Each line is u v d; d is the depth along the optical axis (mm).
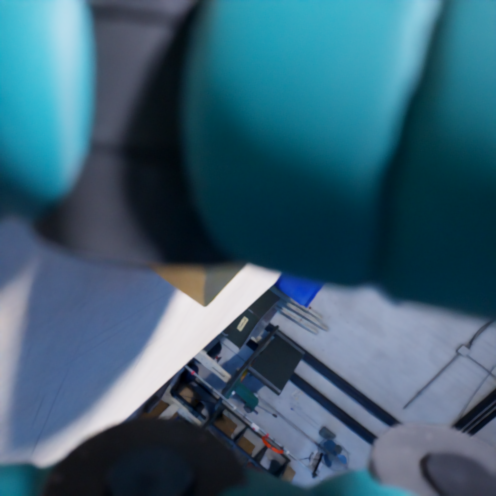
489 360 4684
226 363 6227
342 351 5397
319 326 5441
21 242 95
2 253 92
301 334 5580
